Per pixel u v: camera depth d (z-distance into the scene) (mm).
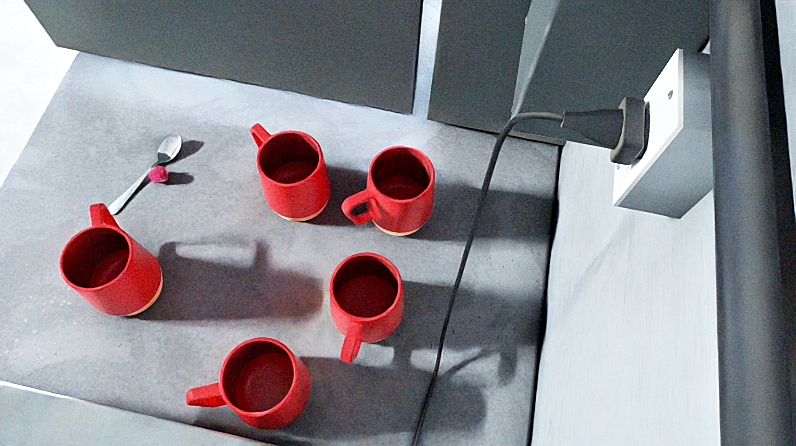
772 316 238
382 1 658
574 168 737
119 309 682
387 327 665
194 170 809
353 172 814
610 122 353
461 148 836
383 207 707
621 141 347
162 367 694
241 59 808
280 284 742
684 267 368
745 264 249
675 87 321
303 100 864
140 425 572
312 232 774
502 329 724
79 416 574
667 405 353
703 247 348
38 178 797
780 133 291
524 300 741
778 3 318
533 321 730
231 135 835
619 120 352
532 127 526
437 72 743
